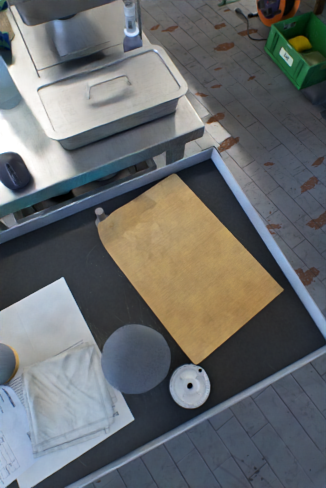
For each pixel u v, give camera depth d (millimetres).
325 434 1235
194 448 1217
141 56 721
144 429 528
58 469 506
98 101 671
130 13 694
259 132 1777
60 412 529
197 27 2095
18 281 621
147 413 537
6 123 726
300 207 1605
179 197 690
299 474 1185
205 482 1176
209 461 1201
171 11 2153
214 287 617
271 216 1585
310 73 1794
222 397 547
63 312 598
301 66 1783
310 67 1734
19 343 577
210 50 2015
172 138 714
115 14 867
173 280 622
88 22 821
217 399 546
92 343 571
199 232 659
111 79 653
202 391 537
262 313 600
